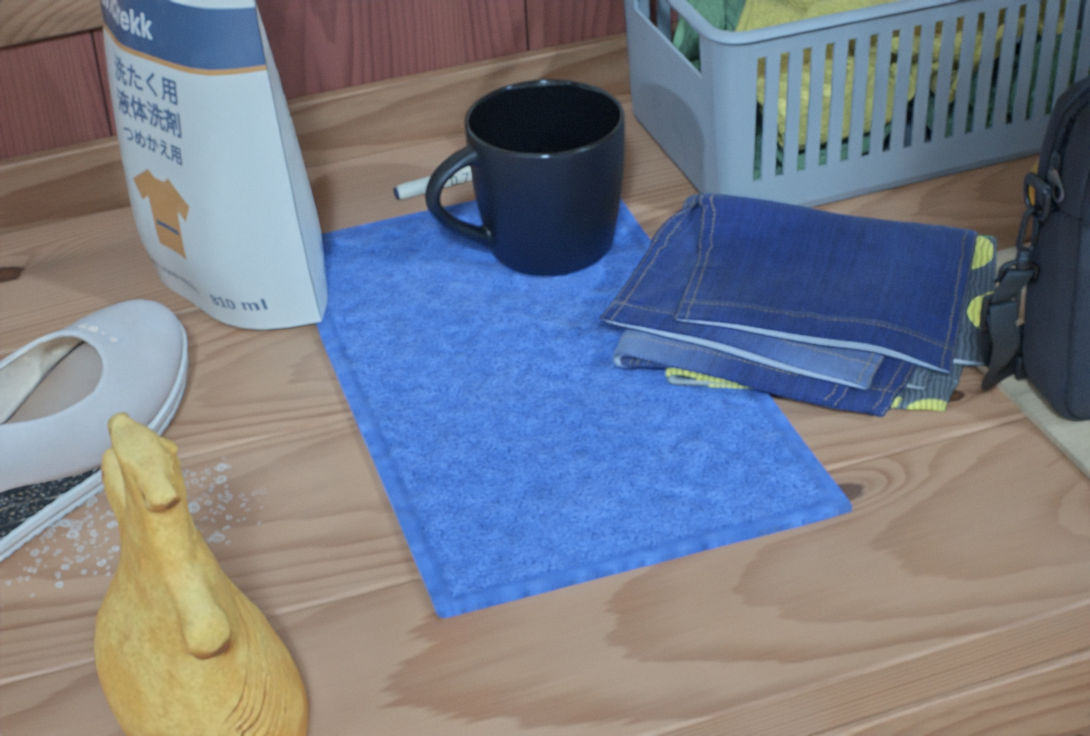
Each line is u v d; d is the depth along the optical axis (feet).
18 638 2.774
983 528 2.869
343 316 3.395
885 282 3.281
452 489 2.988
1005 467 2.983
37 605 2.831
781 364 3.143
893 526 2.884
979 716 2.785
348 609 2.795
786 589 2.784
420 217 3.657
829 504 2.911
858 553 2.839
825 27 3.365
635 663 2.676
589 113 3.495
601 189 3.355
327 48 3.772
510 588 2.794
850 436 3.068
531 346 3.292
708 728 2.597
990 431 3.059
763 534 2.879
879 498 2.939
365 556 2.890
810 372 3.128
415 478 3.015
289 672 2.547
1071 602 2.726
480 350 3.290
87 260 3.620
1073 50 3.673
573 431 3.093
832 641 2.690
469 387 3.204
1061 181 2.768
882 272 3.304
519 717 2.602
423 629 2.754
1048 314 2.904
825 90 3.519
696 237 3.436
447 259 3.531
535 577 2.810
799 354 3.155
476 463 3.038
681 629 2.727
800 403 3.145
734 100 3.416
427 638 2.738
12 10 3.475
